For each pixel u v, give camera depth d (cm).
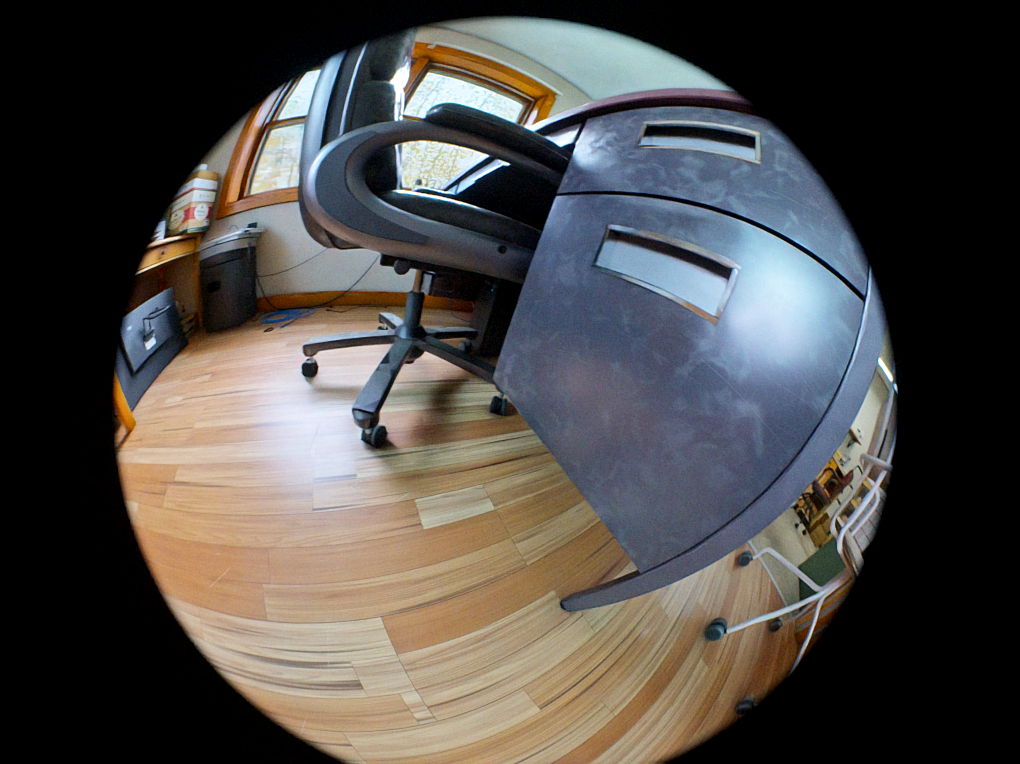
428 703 8.9
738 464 10.2
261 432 30.9
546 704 11.0
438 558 29.8
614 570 34.4
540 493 47.3
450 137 13.9
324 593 17.2
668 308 14.5
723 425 11.5
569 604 25.2
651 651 17.9
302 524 23.6
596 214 17.9
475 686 13.2
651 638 20.5
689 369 13.8
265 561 14.7
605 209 16.8
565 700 11.4
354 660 10.9
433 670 14.1
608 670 15.9
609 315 19.8
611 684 13.2
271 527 19.6
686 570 12.3
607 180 15.0
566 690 13.2
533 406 31.4
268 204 34.0
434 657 16.0
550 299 26.6
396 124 9.4
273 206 37.8
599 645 20.6
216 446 20.4
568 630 23.3
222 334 44.7
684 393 14.4
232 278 37.1
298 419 39.0
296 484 28.2
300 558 19.2
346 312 97.9
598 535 41.3
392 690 9.1
